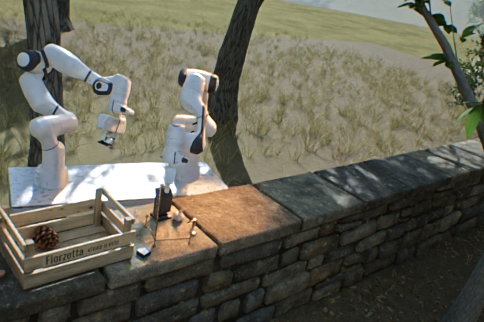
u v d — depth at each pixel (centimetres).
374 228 304.6
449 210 379.2
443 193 356.9
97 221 202.6
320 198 272.7
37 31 257.5
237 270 233.9
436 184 334.4
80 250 169.6
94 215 202.1
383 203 293.9
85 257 180.8
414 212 339.8
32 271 161.3
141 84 632.9
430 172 347.3
